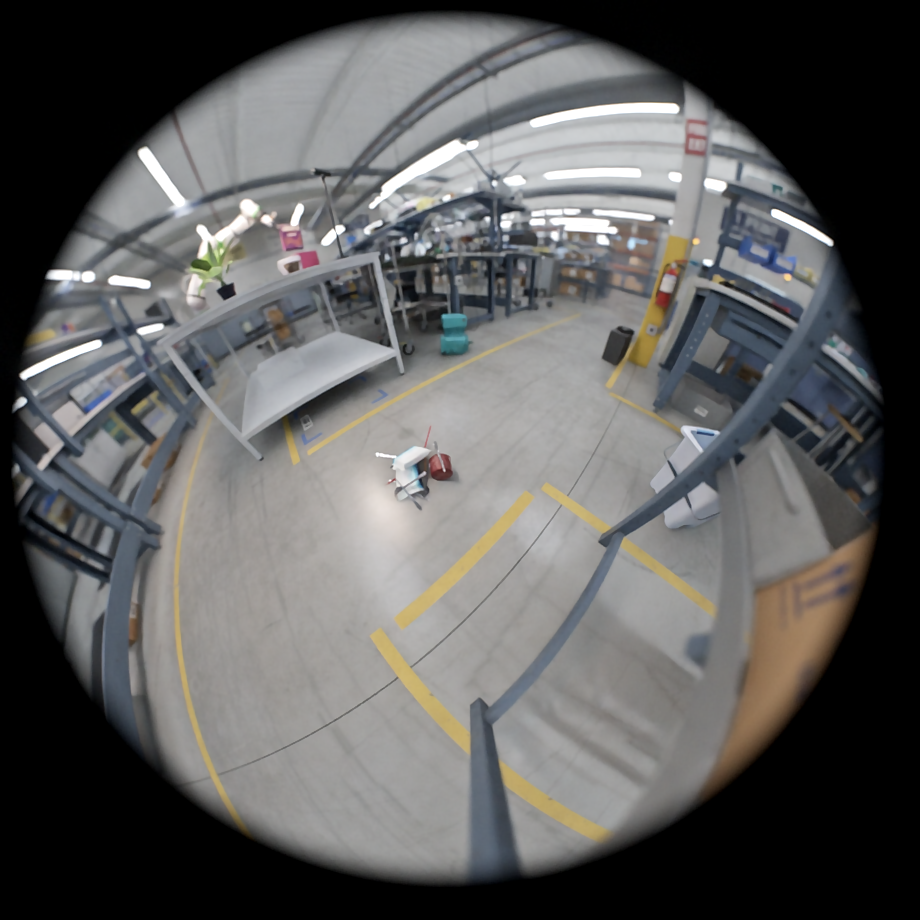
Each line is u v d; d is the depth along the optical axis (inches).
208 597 20.61
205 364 137.31
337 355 61.14
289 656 17.09
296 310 248.34
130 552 16.02
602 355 62.33
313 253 53.68
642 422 40.29
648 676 11.79
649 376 55.03
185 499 36.07
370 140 83.35
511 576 24.05
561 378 55.02
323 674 16.15
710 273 24.20
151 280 81.55
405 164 97.39
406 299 134.16
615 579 21.11
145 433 46.01
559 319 100.74
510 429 42.36
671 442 35.11
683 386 38.17
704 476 10.52
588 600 16.52
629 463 33.24
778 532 3.29
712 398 37.11
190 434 62.03
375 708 13.89
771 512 4.13
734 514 6.19
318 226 192.82
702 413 36.13
